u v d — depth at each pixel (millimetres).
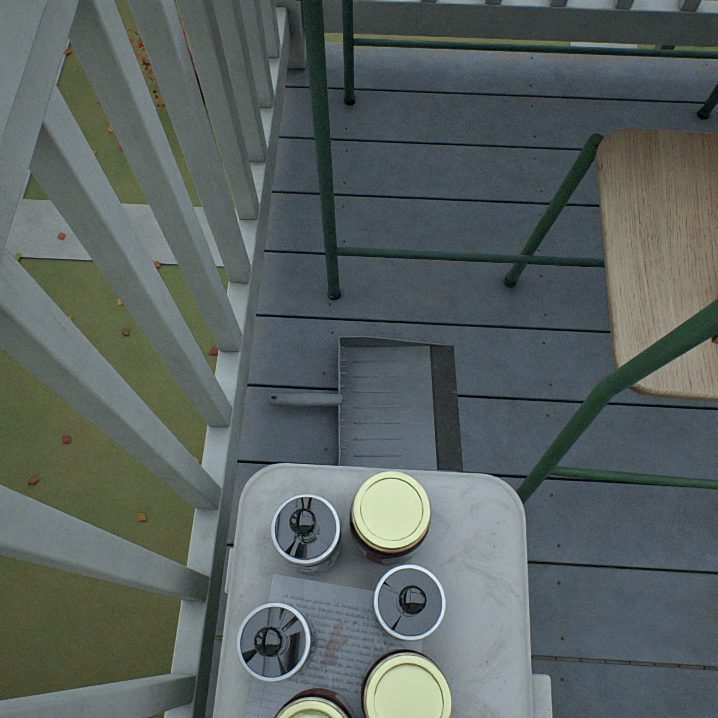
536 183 1411
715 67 1532
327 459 1185
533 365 1252
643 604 1090
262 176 1219
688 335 536
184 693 846
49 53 427
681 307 788
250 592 720
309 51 763
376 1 1390
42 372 489
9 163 388
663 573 1108
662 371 757
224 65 890
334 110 1489
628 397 1227
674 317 783
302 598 717
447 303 1303
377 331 1281
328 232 1094
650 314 784
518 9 1388
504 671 689
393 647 698
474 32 1446
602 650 1064
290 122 1477
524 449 1190
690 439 1196
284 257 1345
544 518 1144
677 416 1212
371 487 634
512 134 1461
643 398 1226
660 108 1487
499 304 1301
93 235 550
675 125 1468
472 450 1190
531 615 1084
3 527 405
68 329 477
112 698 599
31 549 440
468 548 737
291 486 764
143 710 687
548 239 1358
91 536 535
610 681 1047
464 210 1386
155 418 679
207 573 954
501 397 1232
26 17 323
